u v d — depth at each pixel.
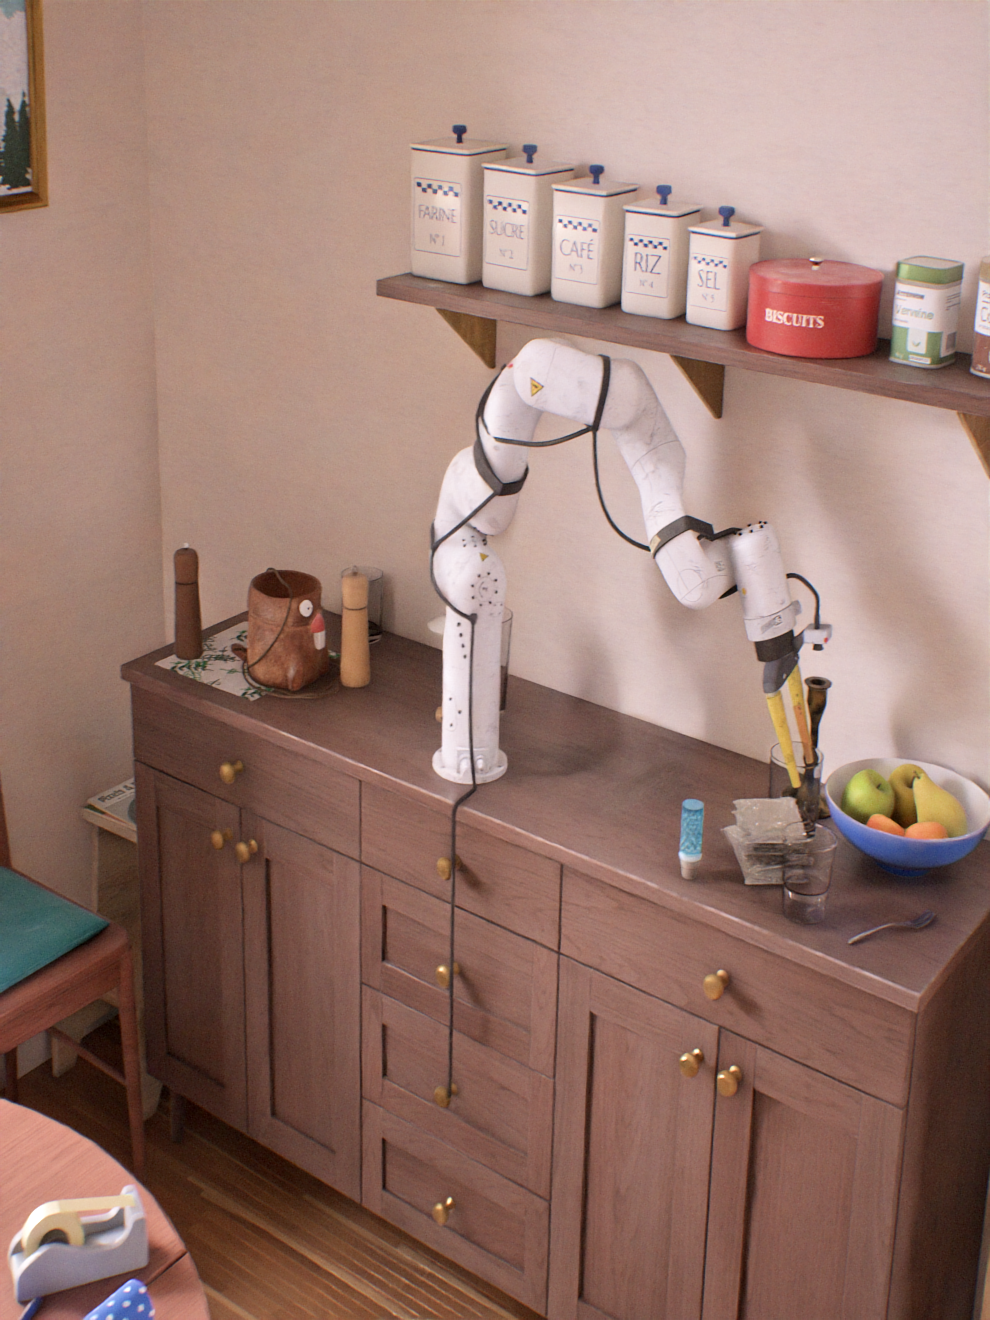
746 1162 2.475
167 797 3.139
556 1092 2.682
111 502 3.543
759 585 2.502
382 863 2.819
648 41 2.692
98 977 3.094
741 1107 2.460
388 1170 2.986
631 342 2.573
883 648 2.661
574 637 3.037
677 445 2.554
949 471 2.531
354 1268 3.126
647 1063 2.563
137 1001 3.409
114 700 3.652
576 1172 2.692
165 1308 1.854
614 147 2.772
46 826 3.556
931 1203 2.483
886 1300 2.389
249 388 3.417
